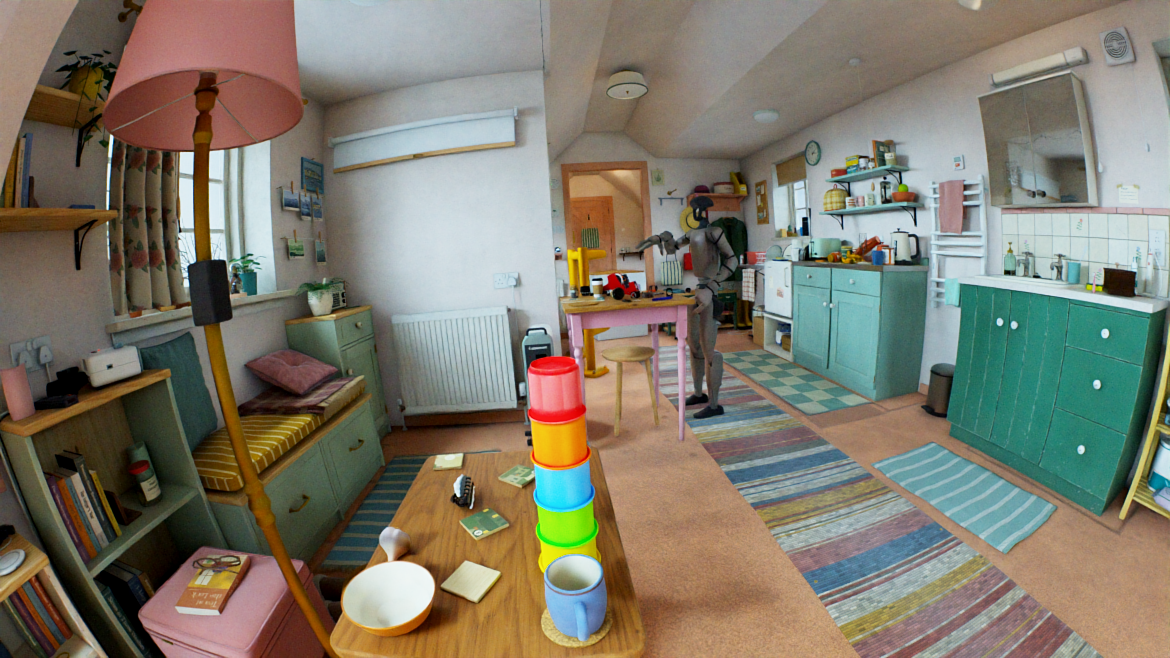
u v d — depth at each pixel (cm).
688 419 239.2
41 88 28.1
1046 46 84.7
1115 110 59.7
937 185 186.1
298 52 143.1
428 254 236.0
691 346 255.6
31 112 30.3
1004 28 98.6
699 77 266.6
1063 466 87.3
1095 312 75.5
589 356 346.7
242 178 164.1
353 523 143.2
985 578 73.9
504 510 76.4
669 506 154.7
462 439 231.3
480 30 166.0
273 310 173.2
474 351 238.1
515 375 252.6
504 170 230.7
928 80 176.2
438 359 237.4
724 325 497.7
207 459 95.0
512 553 63.2
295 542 110.0
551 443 52.6
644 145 469.2
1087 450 76.1
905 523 113.1
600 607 44.3
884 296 215.3
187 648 43.7
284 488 111.4
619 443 216.5
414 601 49.7
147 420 78.6
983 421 137.2
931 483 130.5
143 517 62.7
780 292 345.5
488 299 243.4
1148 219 56.6
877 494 134.9
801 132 341.4
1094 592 42.6
